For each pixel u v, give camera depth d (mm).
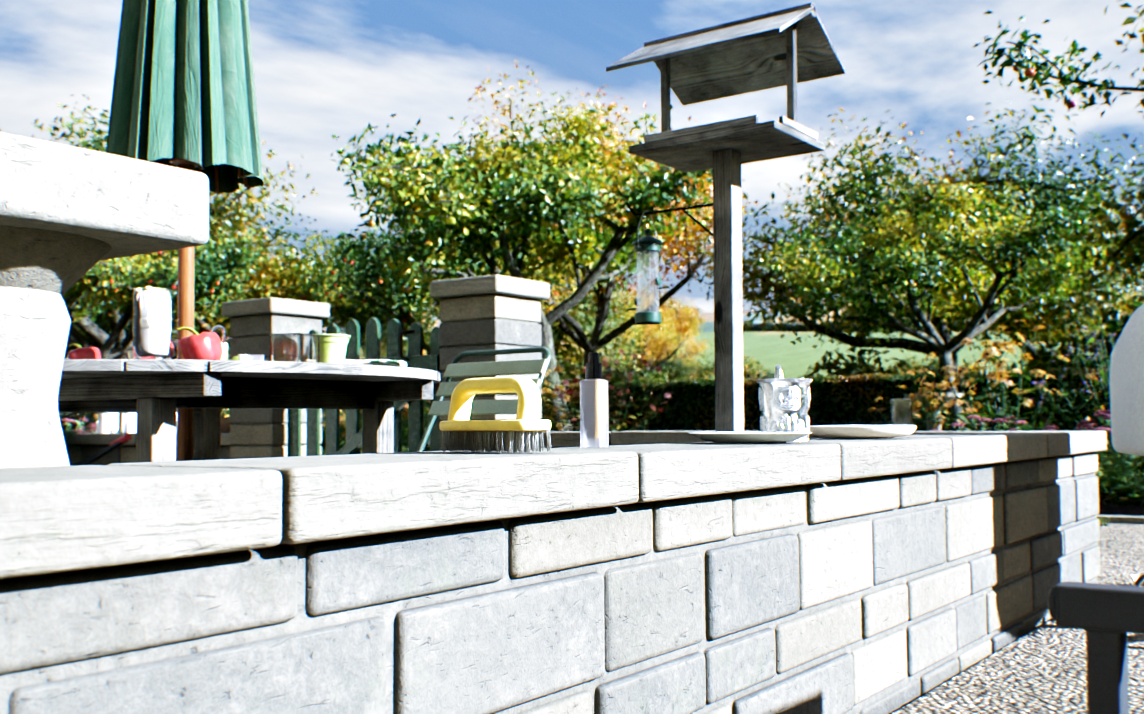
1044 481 2913
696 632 1441
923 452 2069
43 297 1316
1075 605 696
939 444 2142
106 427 5993
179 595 829
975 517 2410
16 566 703
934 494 2186
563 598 1204
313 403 2615
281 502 872
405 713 1010
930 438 2155
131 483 769
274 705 899
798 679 1670
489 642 1103
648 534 1348
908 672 2065
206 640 856
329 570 945
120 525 761
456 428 1260
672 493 1345
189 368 2181
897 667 2010
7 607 726
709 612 1471
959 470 2319
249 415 5234
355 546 969
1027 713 1925
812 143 3096
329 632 948
